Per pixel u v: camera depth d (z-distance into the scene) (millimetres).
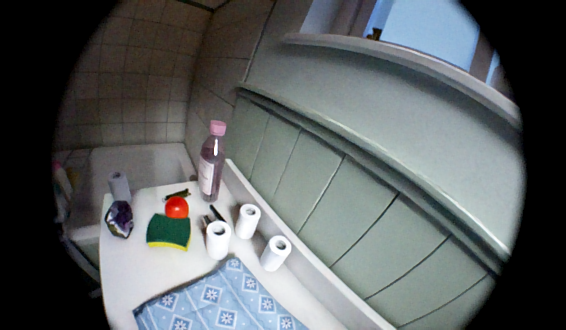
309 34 234
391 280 181
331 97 244
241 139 421
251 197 362
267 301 206
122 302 110
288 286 265
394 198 187
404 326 152
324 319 217
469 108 109
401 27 216
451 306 106
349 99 224
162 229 233
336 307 221
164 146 870
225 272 228
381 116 194
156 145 840
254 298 203
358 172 216
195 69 779
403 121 174
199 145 726
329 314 228
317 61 251
